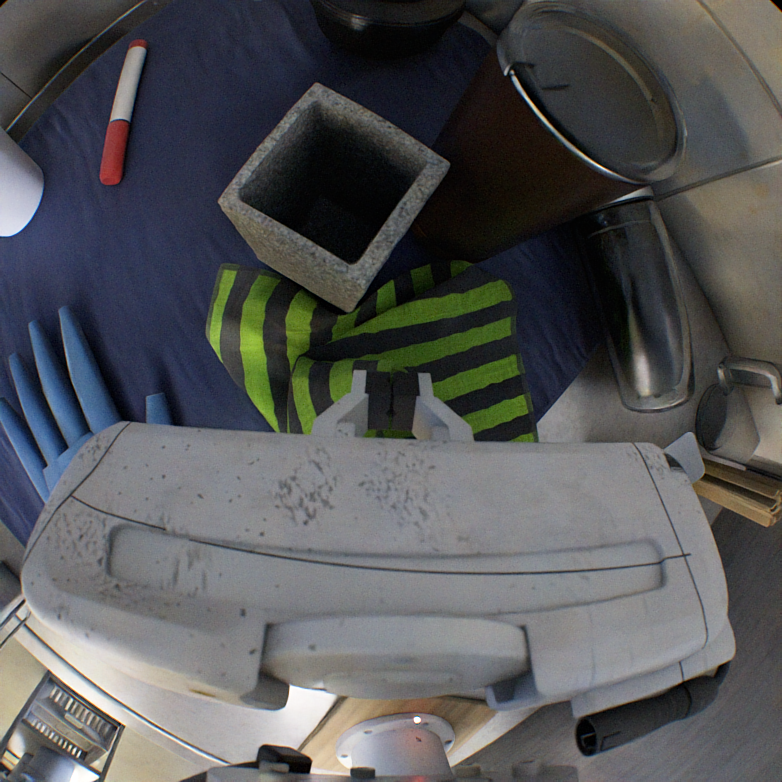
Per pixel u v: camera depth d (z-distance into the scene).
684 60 0.135
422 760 0.244
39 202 0.190
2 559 0.220
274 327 0.222
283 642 0.060
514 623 0.069
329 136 0.147
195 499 0.089
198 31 0.191
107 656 0.053
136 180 0.207
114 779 1.289
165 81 0.196
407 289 0.241
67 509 0.075
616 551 0.085
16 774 0.489
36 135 0.178
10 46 0.134
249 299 0.221
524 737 0.366
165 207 0.215
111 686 0.252
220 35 0.196
